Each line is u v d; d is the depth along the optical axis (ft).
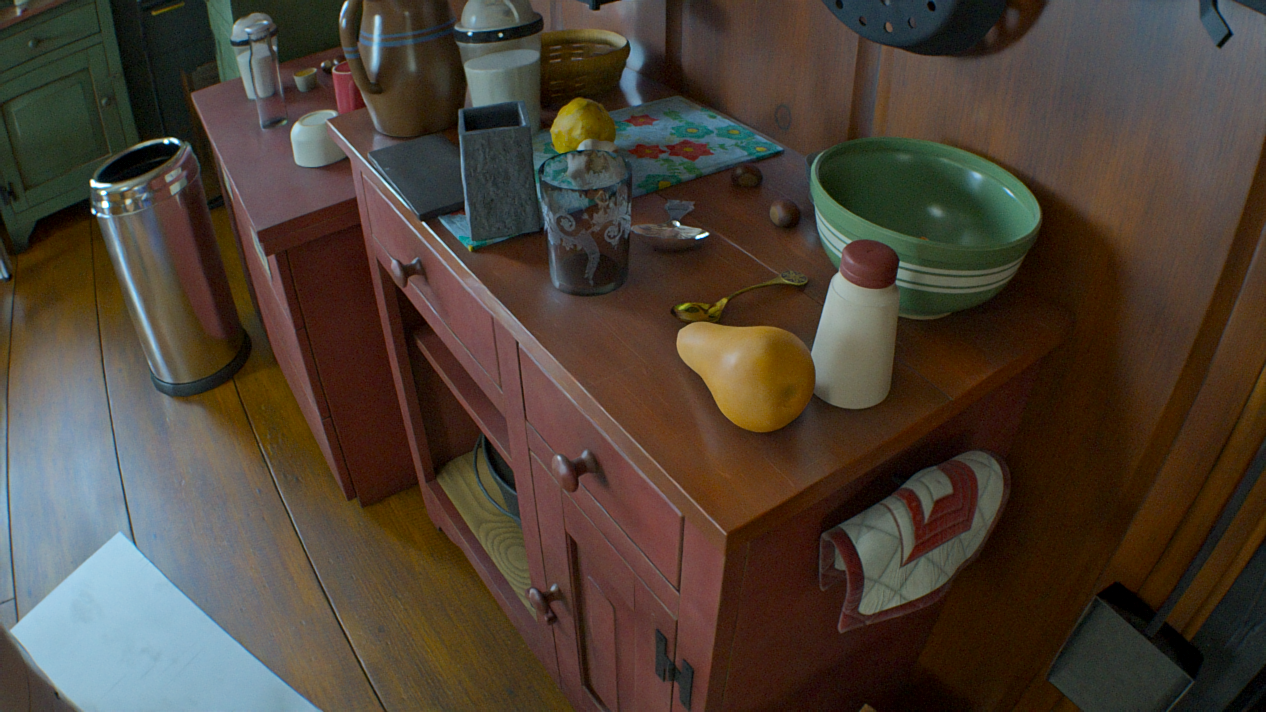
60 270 7.122
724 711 2.361
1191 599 2.027
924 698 3.476
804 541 2.004
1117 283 2.038
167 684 1.747
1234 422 1.750
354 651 4.118
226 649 1.848
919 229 2.371
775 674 2.424
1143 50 1.693
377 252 3.534
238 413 5.494
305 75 4.823
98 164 7.626
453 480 4.507
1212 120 1.601
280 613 4.233
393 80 2.896
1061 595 2.585
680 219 2.566
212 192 8.207
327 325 4.070
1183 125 1.681
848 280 1.756
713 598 1.937
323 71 5.121
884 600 1.986
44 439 5.226
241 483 4.980
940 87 2.319
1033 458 2.528
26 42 6.366
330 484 5.000
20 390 5.665
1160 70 1.675
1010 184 2.155
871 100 2.608
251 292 5.920
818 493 1.757
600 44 3.609
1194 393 1.936
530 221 2.452
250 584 4.372
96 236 7.627
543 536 2.923
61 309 6.569
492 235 2.445
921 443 2.109
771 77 2.933
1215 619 2.015
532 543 3.082
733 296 2.188
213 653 1.834
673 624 2.210
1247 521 1.798
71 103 7.067
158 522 4.686
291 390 5.508
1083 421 2.301
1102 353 2.162
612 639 2.727
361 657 4.050
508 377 2.597
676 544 2.000
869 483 2.045
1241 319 1.651
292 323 3.945
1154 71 1.691
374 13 2.801
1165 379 1.992
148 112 8.815
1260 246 1.541
